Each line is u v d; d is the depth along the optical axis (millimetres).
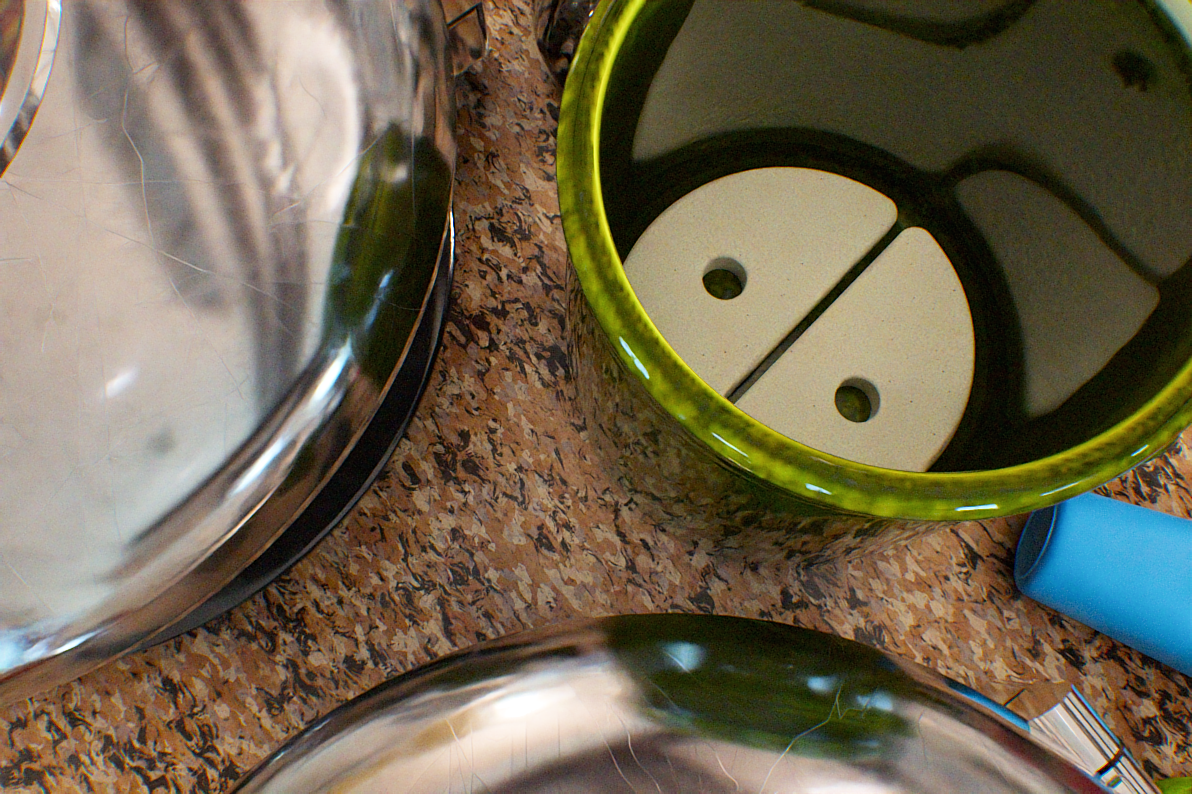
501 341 478
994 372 445
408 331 350
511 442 468
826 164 476
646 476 367
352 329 327
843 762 280
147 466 302
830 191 460
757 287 451
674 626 316
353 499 460
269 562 454
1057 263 383
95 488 298
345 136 325
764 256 454
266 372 313
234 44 314
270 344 312
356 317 327
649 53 317
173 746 441
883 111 419
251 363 310
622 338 257
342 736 303
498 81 506
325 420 328
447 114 361
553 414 471
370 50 336
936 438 436
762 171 462
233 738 442
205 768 439
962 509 247
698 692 292
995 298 444
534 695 295
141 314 297
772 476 251
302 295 316
